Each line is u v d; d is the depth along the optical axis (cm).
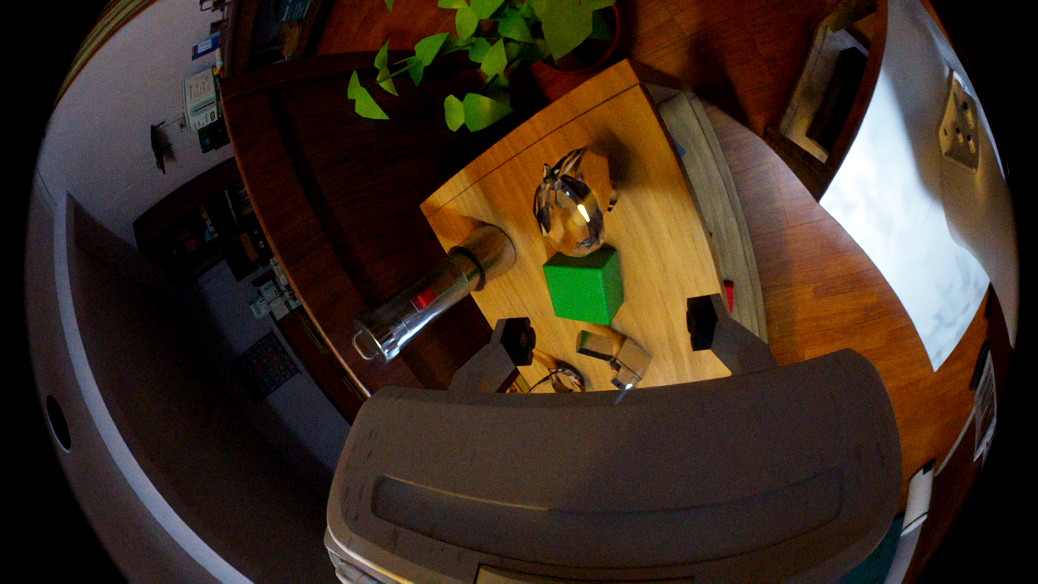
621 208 24.8
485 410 9.5
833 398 5.1
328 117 40.6
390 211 47.2
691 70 58.8
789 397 6.0
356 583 5.8
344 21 113.4
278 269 315.0
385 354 23.6
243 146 28.5
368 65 45.1
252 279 458.1
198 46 61.4
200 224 244.4
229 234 296.4
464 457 8.3
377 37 108.8
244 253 384.9
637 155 21.5
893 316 43.1
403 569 5.5
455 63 63.1
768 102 50.7
